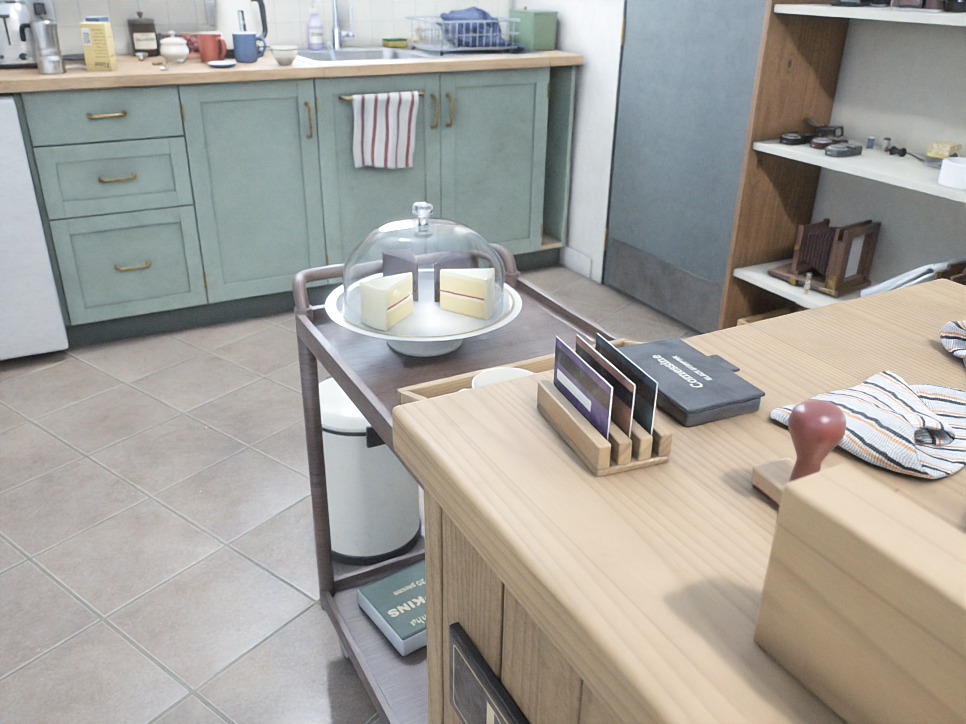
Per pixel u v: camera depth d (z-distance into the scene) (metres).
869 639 0.349
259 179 2.900
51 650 1.623
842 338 0.758
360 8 3.391
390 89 2.989
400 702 1.362
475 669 0.610
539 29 3.343
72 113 2.545
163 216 2.789
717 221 2.837
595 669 0.424
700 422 0.610
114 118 2.605
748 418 0.621
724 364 0.668
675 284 3.093
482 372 1.034
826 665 0.374
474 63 3.064
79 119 2.560
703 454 0.575
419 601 1.520
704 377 0.645
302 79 2.829
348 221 3.118
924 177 1.873
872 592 0.343
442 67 3.012
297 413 2.479
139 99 2.617
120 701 1.512
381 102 2.920
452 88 3.099
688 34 2.789
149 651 1.622
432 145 3.151
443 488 0.566
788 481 0.516
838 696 0.371
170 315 2.991
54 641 1.642
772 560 0.392
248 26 2.976
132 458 2.245
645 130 3.077
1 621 1.690
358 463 1.743
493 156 3.302
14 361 2.772
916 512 0.357
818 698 0.384
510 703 0.575
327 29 3.362
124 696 1.522
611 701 0.416
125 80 2.547
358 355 1.246
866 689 0.356
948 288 0.880
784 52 2.153
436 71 3.007
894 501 0.364
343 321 1.195
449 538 0.629
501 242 3.478
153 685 1.546
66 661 1.596
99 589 1.779
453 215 3.311
